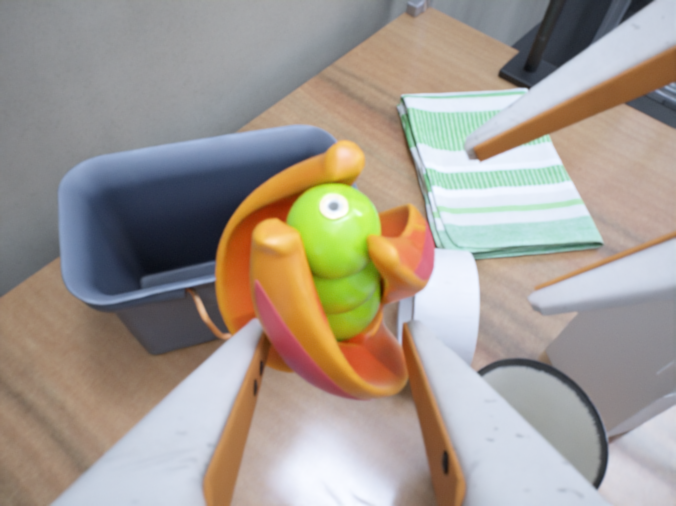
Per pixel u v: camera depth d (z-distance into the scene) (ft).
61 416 1.465
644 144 2.216
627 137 2.232
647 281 0.375
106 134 1.840
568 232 1.859
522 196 1.976
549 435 1.183
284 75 2.412
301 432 1.482
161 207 1.503
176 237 1.610
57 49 1.536
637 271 0.380
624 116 2.304
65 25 1.514
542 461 0.267
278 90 2.442
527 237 1.832
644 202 2.038
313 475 1.423
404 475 1.438
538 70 2.378
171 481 0.248
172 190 1.472
